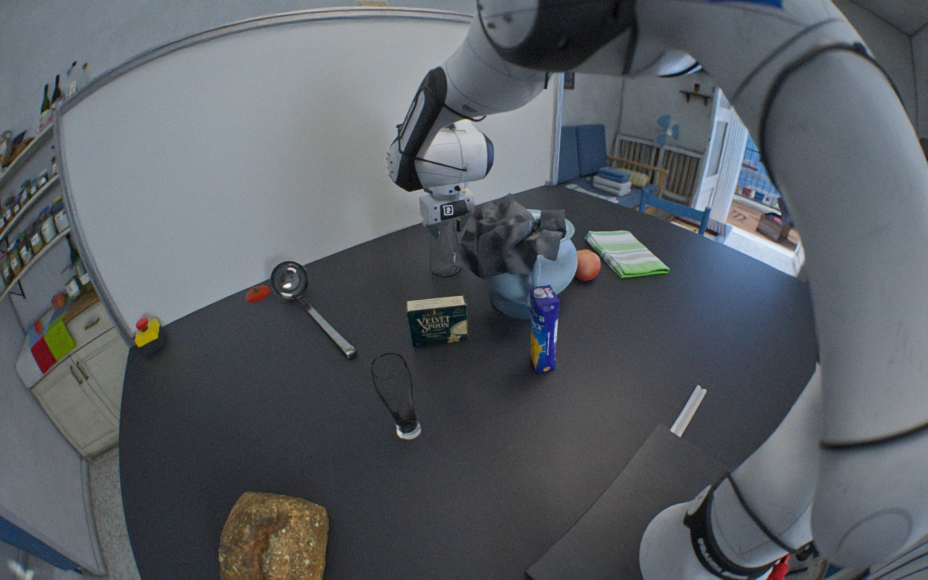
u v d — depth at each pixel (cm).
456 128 51.9
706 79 261.8
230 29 46.2
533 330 52.1
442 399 52.0
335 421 47.6
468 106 34.7
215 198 65.2
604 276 81.9
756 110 10.8
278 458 40.9
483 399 51.9
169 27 74.4
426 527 34.4
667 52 17.2
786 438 15.8
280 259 84.4
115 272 50.8
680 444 39.4
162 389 48.3
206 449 39.7
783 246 288.3
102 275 47.8
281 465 40.0
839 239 8.4
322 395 51.9
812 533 6.1
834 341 9.0
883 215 5.8
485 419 48.6
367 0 136.5
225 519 30.7
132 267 54.4
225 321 68.1
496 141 117.8
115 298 52.4
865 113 5.2
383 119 86.5
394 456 43.1
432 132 40.1
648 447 39.8
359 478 39.7
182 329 64.8
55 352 58.7
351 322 68.4
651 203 143.8
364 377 55.7
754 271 83.2
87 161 34.9
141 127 43.8
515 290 61.2
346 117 79.2
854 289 7.7
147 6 55.1
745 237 302.5
